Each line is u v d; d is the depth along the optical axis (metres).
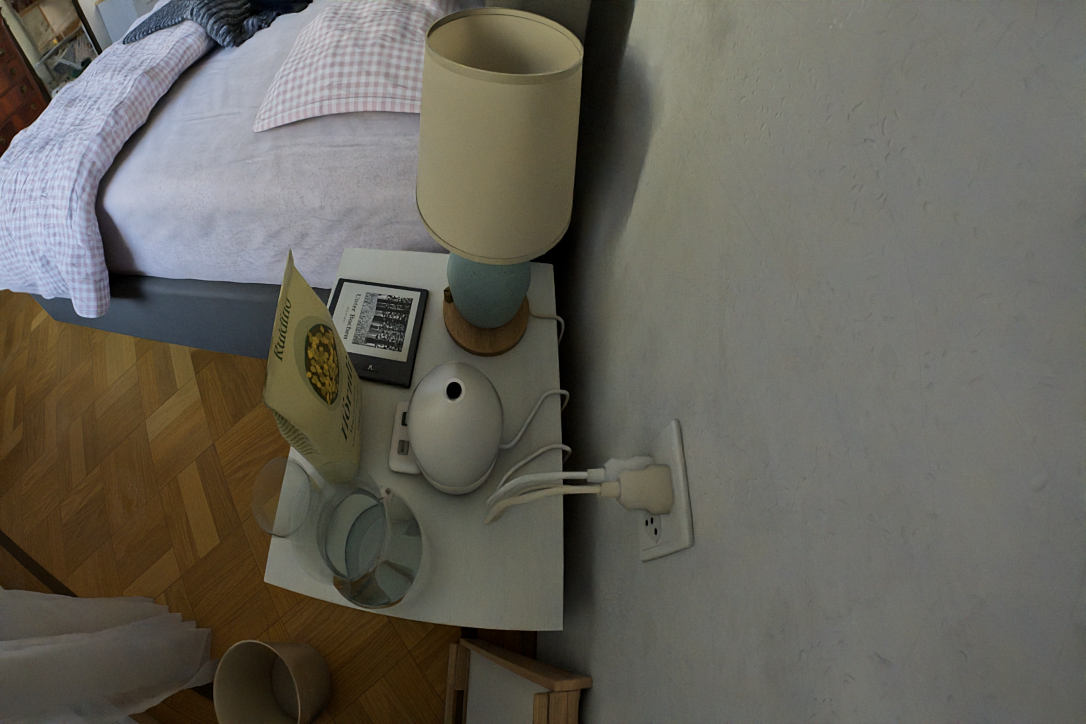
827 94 0.121
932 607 0.057
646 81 0.353
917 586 0.065
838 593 0.100
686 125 0.274
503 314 0.482
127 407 1.000
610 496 0.267
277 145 0.688
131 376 1.060
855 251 0.112
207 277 0.847
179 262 0.812
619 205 0.448
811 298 0.142
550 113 0.274
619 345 0.431
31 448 0.864
